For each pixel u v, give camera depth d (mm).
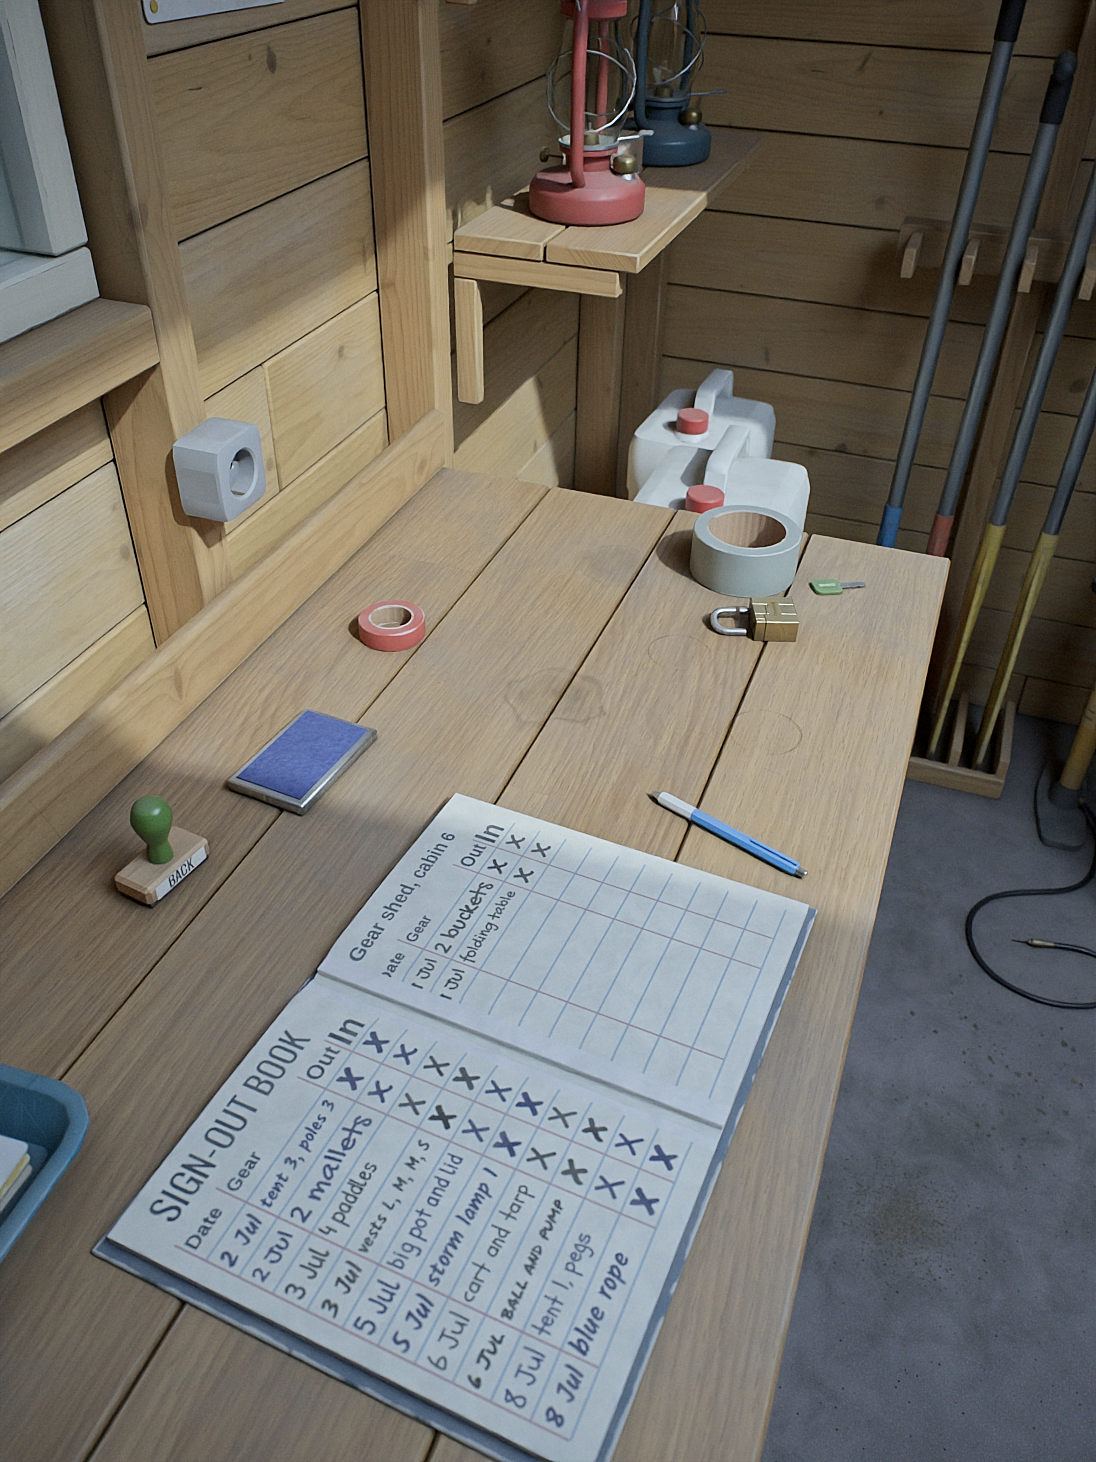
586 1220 651
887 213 2087
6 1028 761
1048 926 2066
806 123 2050
